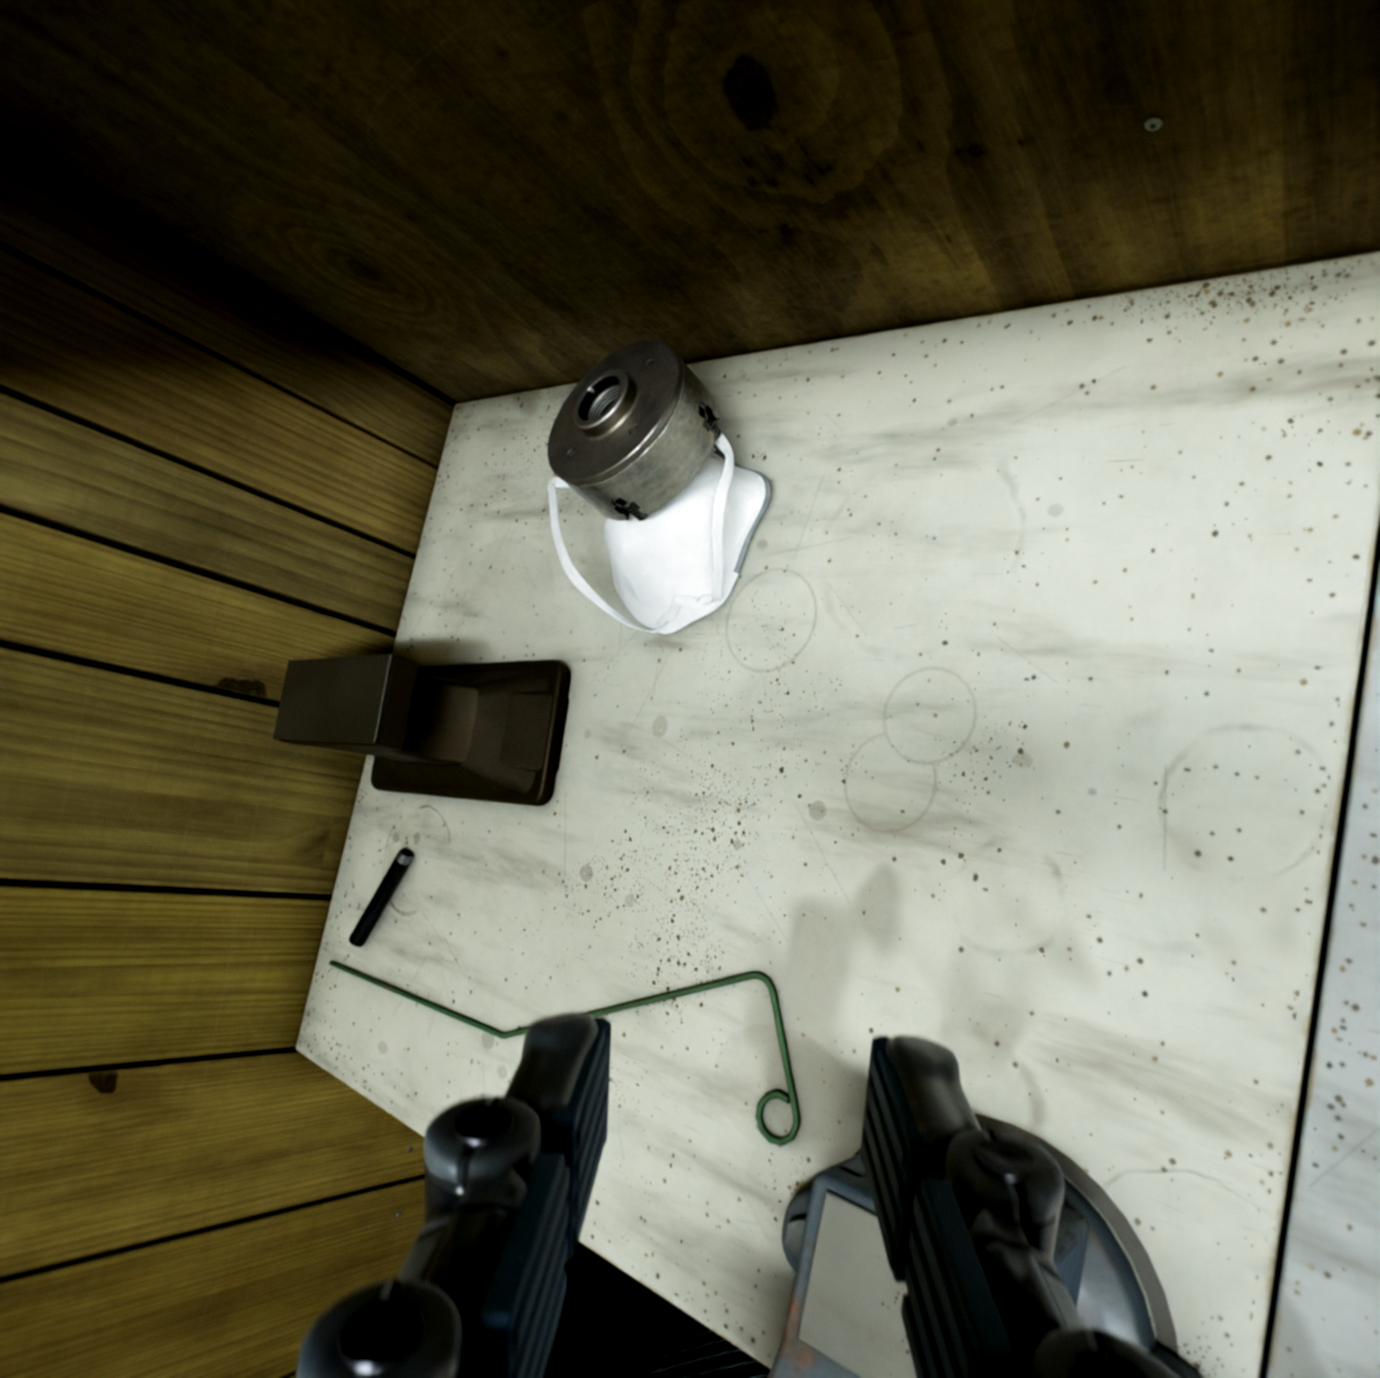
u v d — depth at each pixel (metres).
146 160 0.530
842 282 0.508
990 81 0.354
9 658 0.566
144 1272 0.673
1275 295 0.415
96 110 0.492
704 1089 0.508
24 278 0.552
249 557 0.679
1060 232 0.430
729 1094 0.498
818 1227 0.346
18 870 0.582
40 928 0.595
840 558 0.528
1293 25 0.305
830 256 0.487
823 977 0.480
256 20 0.403
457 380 0.759
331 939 0.748
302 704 0.617
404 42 0.398
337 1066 0.708
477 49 0.393
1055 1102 0.401
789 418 0.572
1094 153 0.378
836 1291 0.335
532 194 0.487
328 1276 0.800
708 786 0.550
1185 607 0.411
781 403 0.579
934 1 0.325
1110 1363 0.084
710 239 0.494
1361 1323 0.322
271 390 0.679
